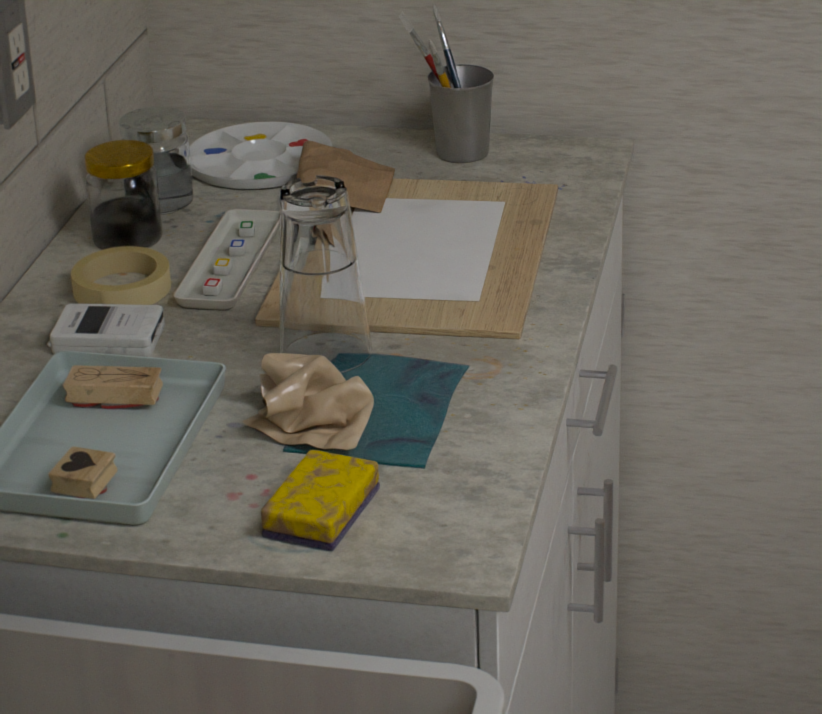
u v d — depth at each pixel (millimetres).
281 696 1522
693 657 2637
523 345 1870
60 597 1616
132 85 2349
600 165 2242
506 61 2317
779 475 2488
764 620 2589
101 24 2233
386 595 1533
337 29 2341
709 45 2260
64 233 2124
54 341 1871
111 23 2265
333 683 1508
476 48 2317
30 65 1900
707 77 2277
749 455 2484
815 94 2260
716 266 2379
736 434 2474
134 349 1867
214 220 2142
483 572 1541
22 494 1615
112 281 2017
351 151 2300
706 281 2390
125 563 1571
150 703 1551
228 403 1789
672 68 2281
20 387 1824
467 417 1755
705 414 2470
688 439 2491
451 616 1545
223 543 1587
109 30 2260
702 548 2558
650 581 2596
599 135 2335
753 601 2579
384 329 1898
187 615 1597
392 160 2273
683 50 2268
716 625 2607
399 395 1789
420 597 1527
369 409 1714
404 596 1530
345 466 1635
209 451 1715
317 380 1742
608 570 2070
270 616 1580
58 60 2112
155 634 1543
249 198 2191
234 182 2205
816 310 2378
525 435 1724
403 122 2377
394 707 1505
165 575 1568
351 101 2378
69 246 2094
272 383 1772
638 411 2487
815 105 2266
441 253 2031
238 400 1793
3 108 1852
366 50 2345
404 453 1699
